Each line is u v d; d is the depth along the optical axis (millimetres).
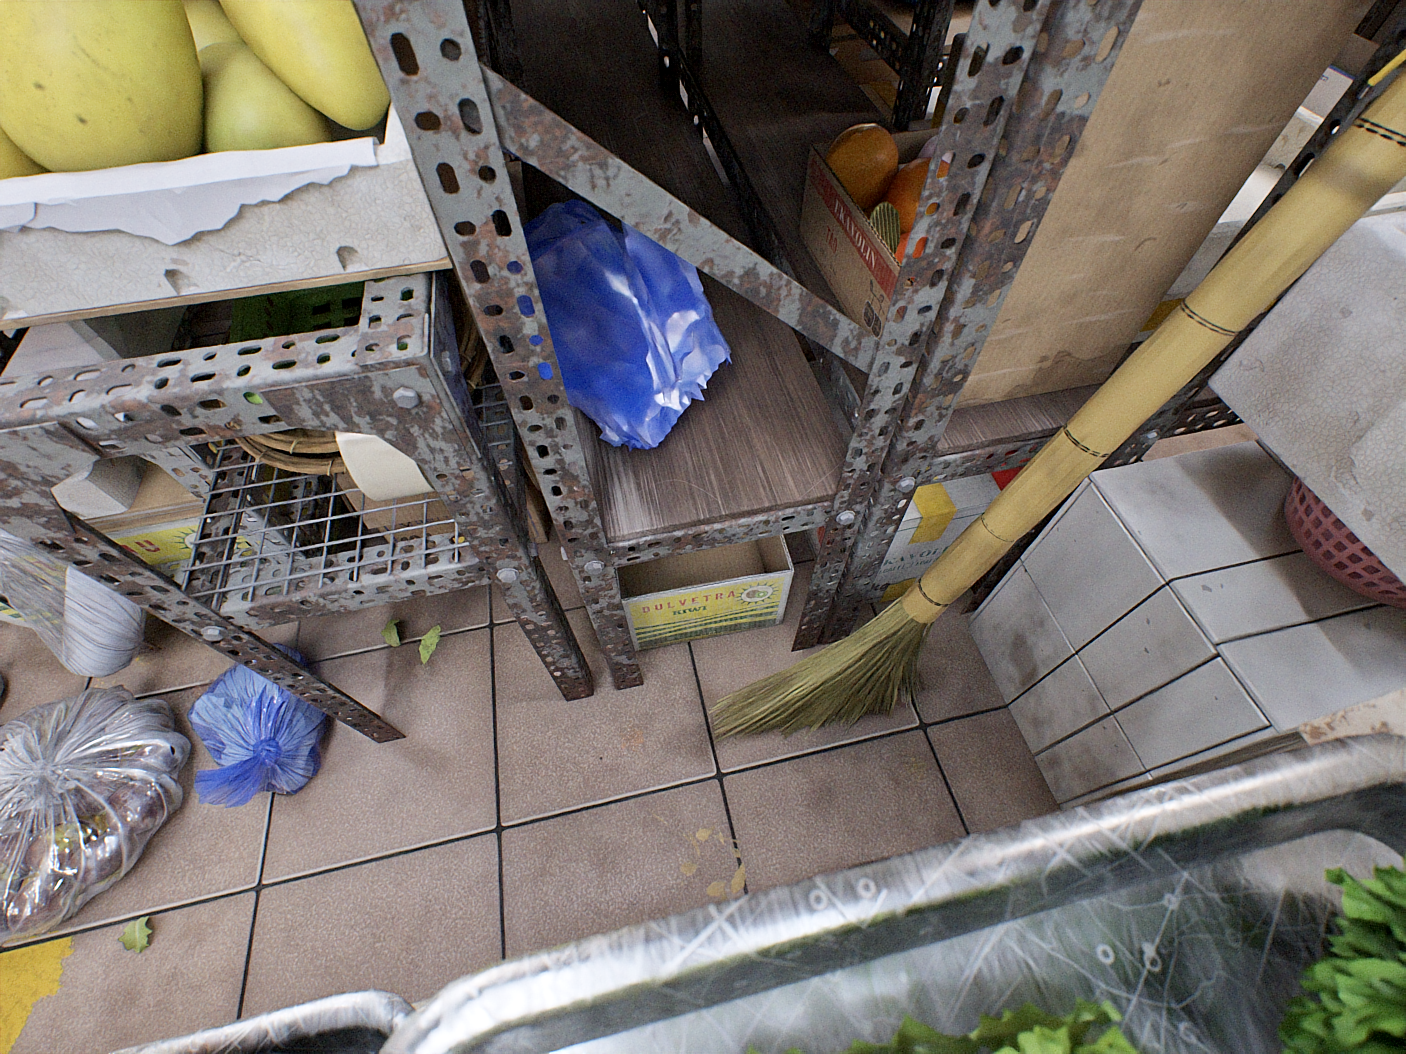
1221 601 558
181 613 523
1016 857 208
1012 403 616
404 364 372
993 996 218
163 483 801
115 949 736
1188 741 586
